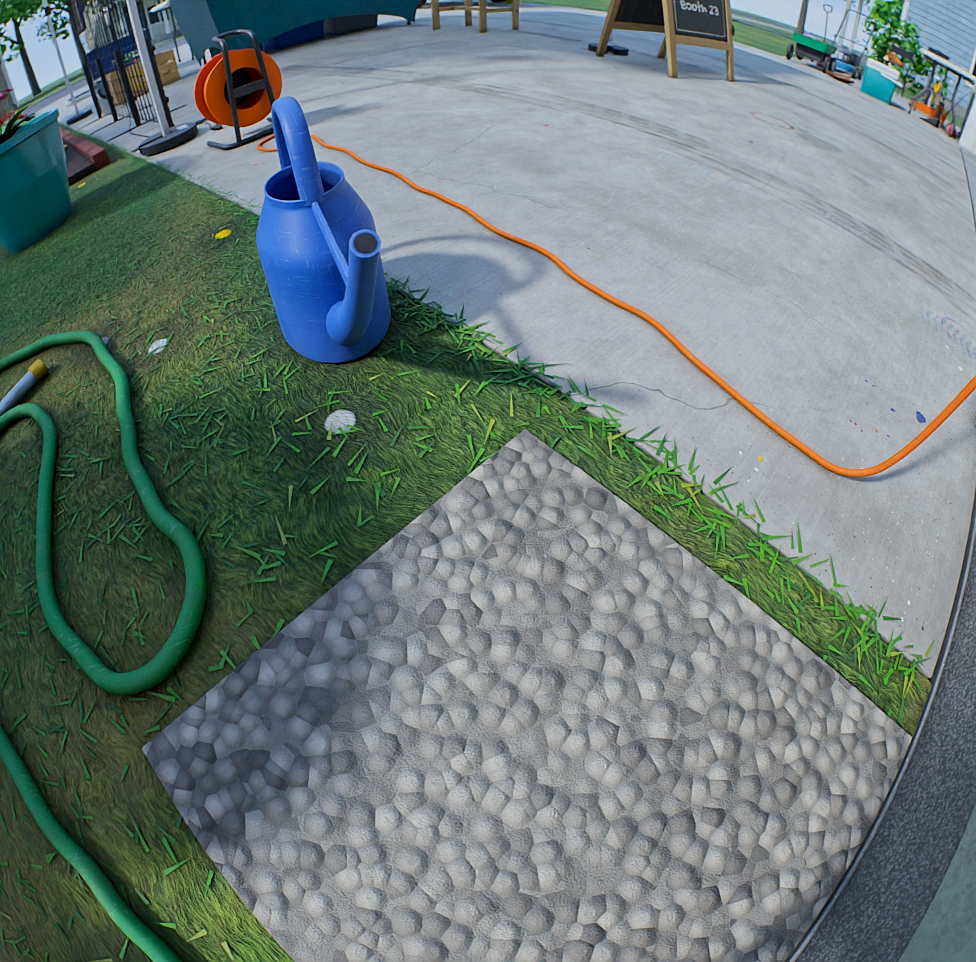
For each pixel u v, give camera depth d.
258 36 2.364
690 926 0.273
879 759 0.328
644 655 0.404
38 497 0.483
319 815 0.333
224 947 0.264
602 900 0.293
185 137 1.301
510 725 0.376
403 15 2.914
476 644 0.414
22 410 0.576
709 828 0.318
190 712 0.374
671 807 0.331
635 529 0.471
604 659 0.403
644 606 0.428
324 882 0.303
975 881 0.148
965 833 0.189
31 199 0.894
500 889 0.302
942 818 0.226
